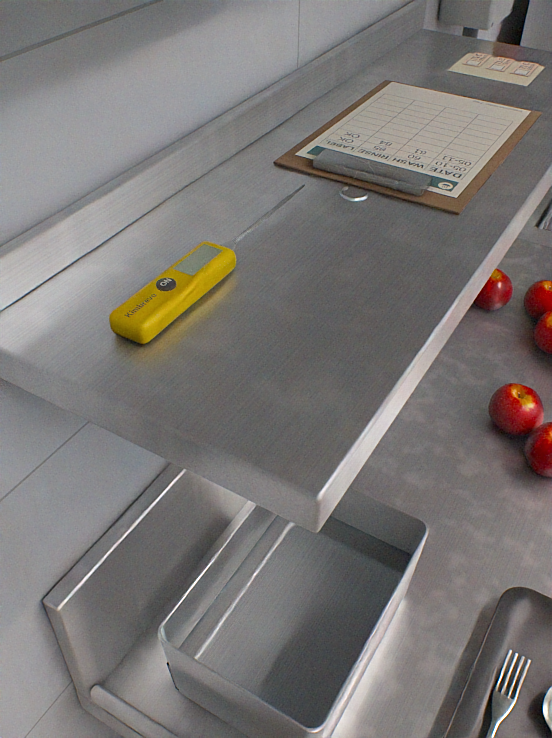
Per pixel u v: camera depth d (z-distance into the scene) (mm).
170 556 801
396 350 440
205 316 464
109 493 685
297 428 390
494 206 576
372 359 433
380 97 738
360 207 573
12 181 453
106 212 519
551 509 947
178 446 394
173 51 543
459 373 1147
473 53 854
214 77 598
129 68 508
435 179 602
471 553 895
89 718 817
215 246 495
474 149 647
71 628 667
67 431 593
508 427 1018
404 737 730
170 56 542
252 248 526
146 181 546
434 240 536
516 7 1324
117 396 407
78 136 489
